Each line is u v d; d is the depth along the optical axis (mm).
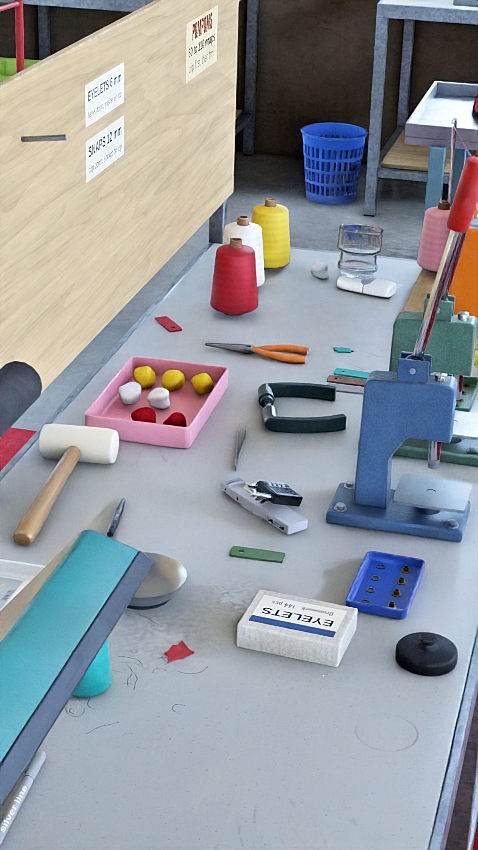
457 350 2180
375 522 2027
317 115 6628
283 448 2254
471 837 2389
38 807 1505
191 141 2742
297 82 6593
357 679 1720
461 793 2050
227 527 2031
